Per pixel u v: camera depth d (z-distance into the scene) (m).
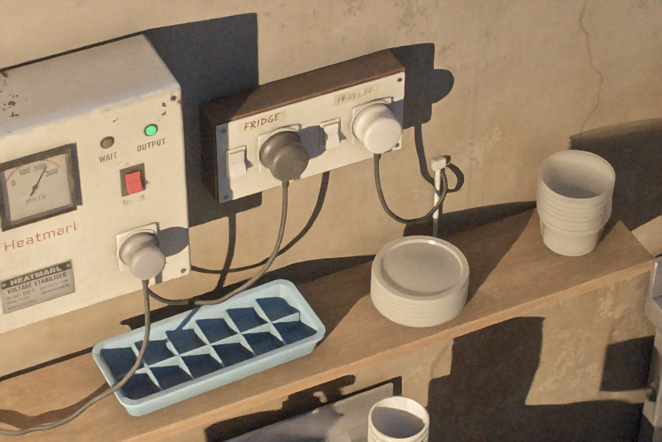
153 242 2.151
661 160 2.665
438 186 2.485
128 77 2.066
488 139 2.486
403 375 2.699
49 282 2.139
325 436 2.675
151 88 2.052
